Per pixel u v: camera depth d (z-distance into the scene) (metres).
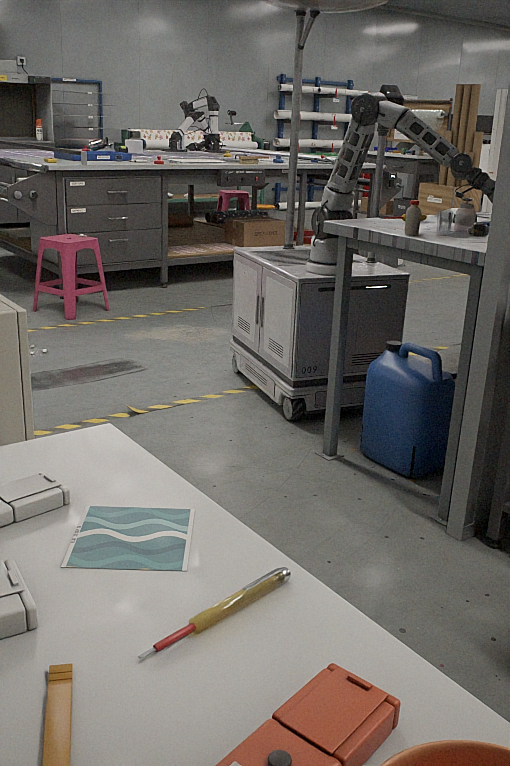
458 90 8.004
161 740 0.437
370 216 6.538
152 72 9.055
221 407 3.298
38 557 0.612
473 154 7.924
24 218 8.007
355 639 0.530
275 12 9.803
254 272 3.348
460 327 4.780
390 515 2.447
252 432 3.050
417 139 2.654
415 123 2.668
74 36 8.386
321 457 2.849
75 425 3.044
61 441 0.829
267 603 0.566
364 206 9.051
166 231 5.397
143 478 0.752
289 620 0.548
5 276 5.695
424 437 2.641
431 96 11.906
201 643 0.520
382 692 0.449
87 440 0.834
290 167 3.467
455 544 2.291
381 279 3.080
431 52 11.630
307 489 2.597
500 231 2.007
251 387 3.557
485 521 2.359
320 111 10.708
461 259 2.155
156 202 5.271
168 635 0.526
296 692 0.478
